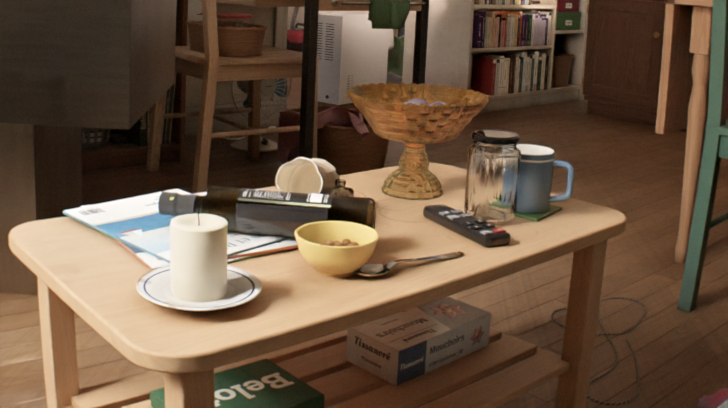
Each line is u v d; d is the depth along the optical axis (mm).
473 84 4781
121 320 832
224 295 903
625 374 1570
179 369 769
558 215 1310
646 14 4419
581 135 4096
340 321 894
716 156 1872
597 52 4661
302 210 1085
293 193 1109
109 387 1155
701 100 2188
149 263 984
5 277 1783
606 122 4498
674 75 2236
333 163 3055
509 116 4563
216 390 1108
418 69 3103
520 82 4858
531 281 2092
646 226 2591
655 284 2075
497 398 1201
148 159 2993
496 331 1449
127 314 849
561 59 5122
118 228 1093
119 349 800
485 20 4591
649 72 4415
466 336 1342
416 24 3104
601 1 4622
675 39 2218
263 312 886
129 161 3034
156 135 2981
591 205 1374
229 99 3749
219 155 3312
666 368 1591
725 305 1923
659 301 1958
